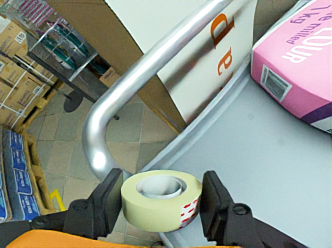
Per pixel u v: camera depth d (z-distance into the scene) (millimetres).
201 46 309
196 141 181
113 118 1420
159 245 764
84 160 1397
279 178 113
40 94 2010
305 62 97
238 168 143
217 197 70
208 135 176
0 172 1228
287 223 100
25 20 7439
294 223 98
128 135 1273
